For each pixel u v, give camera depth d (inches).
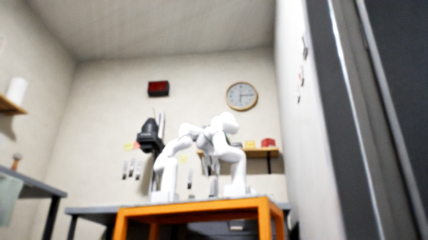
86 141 112.35
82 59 129.61
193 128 78.20
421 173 26.12
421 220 25.09
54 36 116.76
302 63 52.31
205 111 111.60
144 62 126.08
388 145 29.33
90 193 102.93
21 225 95.61
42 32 110.14
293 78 64.42
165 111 113.87
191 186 99.20
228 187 59.75
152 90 114.72
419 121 28.26
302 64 52.36
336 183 9.91
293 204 78.41
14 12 97.45
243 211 65.17
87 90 123.13
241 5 102.61
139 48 122.67
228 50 122.98
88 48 123.23
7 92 89.17
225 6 103.02
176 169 69.50
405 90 29.84
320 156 41.83
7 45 93.94
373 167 28.11
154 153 101.73
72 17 108.46
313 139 46.05
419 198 25.27
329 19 12.94
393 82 30.37
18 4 99.32
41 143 106.56
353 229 9.21
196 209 56.39
